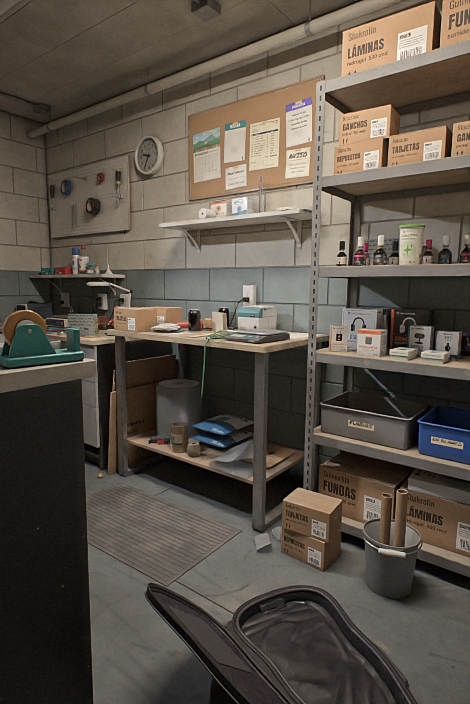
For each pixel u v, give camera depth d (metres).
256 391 1.952
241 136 2.518
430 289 2.007
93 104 3.298
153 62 2.670
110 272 3.211
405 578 1.586
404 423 1.758
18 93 3.121
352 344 2.031
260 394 1.941
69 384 0.831
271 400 2.594
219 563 1.797
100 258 3.427
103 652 1.356
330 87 1.765
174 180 2.882
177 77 2.577
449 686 1.251
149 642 1.396
